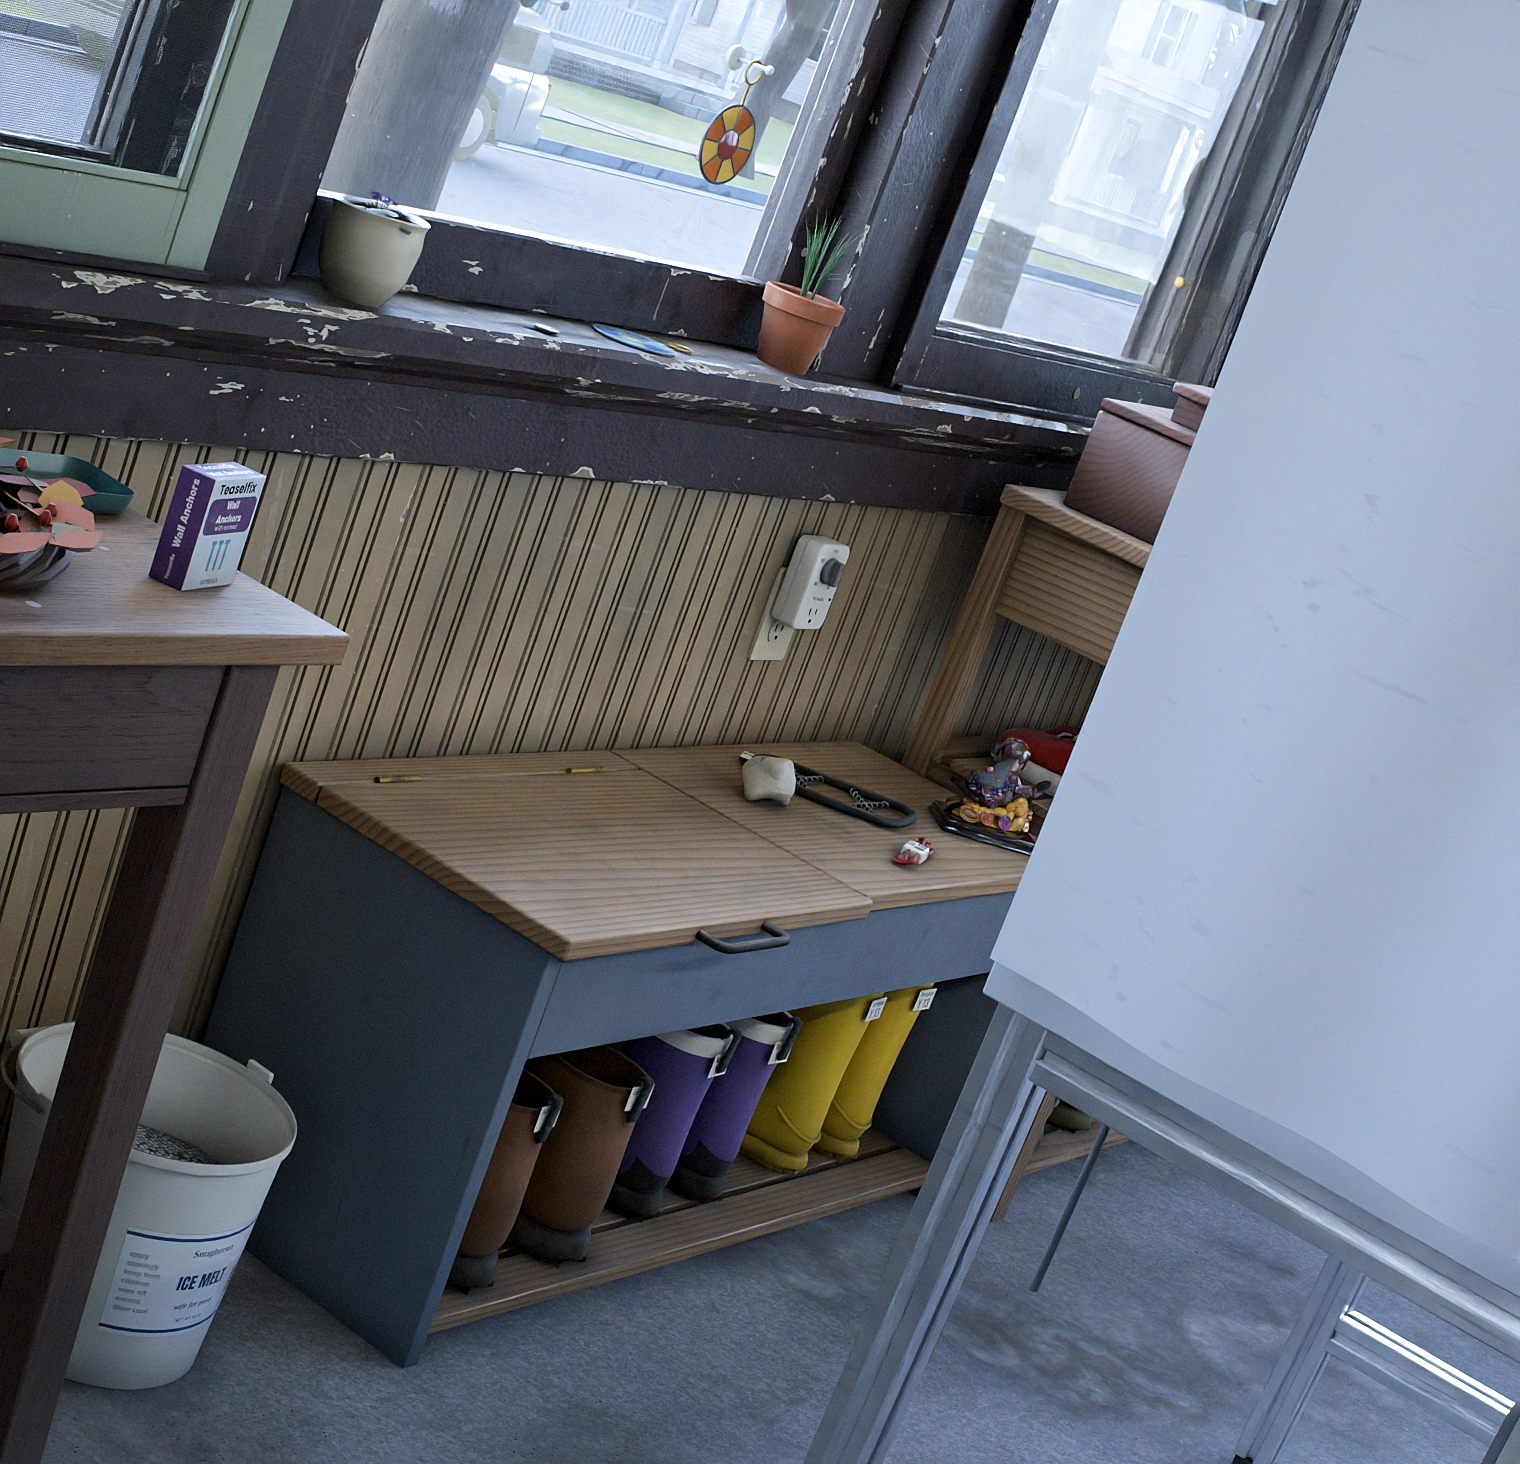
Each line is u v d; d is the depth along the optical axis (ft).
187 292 7.048
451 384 8.210
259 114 7.218
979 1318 10.066
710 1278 9.631
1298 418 5.638
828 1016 10.138
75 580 6.057
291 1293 8.473
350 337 7.604
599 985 8.198
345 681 8.573
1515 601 5.357
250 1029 8.588
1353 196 5.550
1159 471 10.608
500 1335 8.700
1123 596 10.658
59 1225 6.686
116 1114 6.648
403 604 8.642
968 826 10.358
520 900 8.001
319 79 7.333
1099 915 5.929
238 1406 7.725
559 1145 8.833
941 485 10.833
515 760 9.298
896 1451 8.859
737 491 9.721
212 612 6.200
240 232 7.362
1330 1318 9.308
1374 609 5.513
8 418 6.914
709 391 9.078
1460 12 5.397
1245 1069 5.700
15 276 6.546
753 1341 9.277
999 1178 6.250
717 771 10.043
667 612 9.826
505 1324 8.782
